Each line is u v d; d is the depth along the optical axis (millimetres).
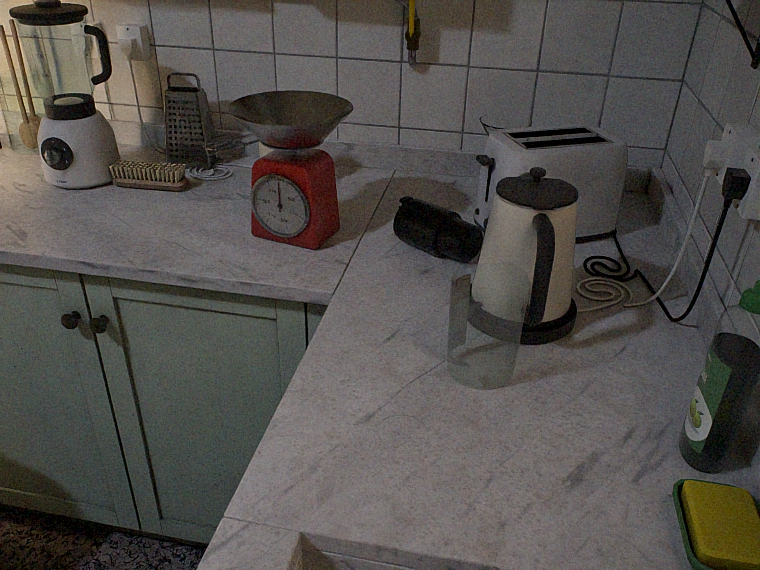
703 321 1037
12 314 1362
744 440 829
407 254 1253
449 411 877
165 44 1606
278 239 1274
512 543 701
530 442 831
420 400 895
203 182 1535
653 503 752
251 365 1301
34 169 1581
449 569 694
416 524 720
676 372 959
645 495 761
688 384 936
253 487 759
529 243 951
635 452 820
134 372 1375
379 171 1618
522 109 1514
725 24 1177
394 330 1036
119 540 1731
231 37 1566
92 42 1604
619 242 1315
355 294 1125
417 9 1452
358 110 1592
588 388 924
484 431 846
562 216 940
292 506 737
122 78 1673
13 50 1695
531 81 1480
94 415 1455
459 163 1586
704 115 1235
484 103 1525
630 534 714
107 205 1414
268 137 1139
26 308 1346
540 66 1461
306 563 737
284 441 823
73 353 1383
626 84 1443
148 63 1639
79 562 1673
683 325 1065
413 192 1510
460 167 1591
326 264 1213
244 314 1231
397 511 734
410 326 1046
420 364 963
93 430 1493
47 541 1724
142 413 1432
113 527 1751
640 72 1426
